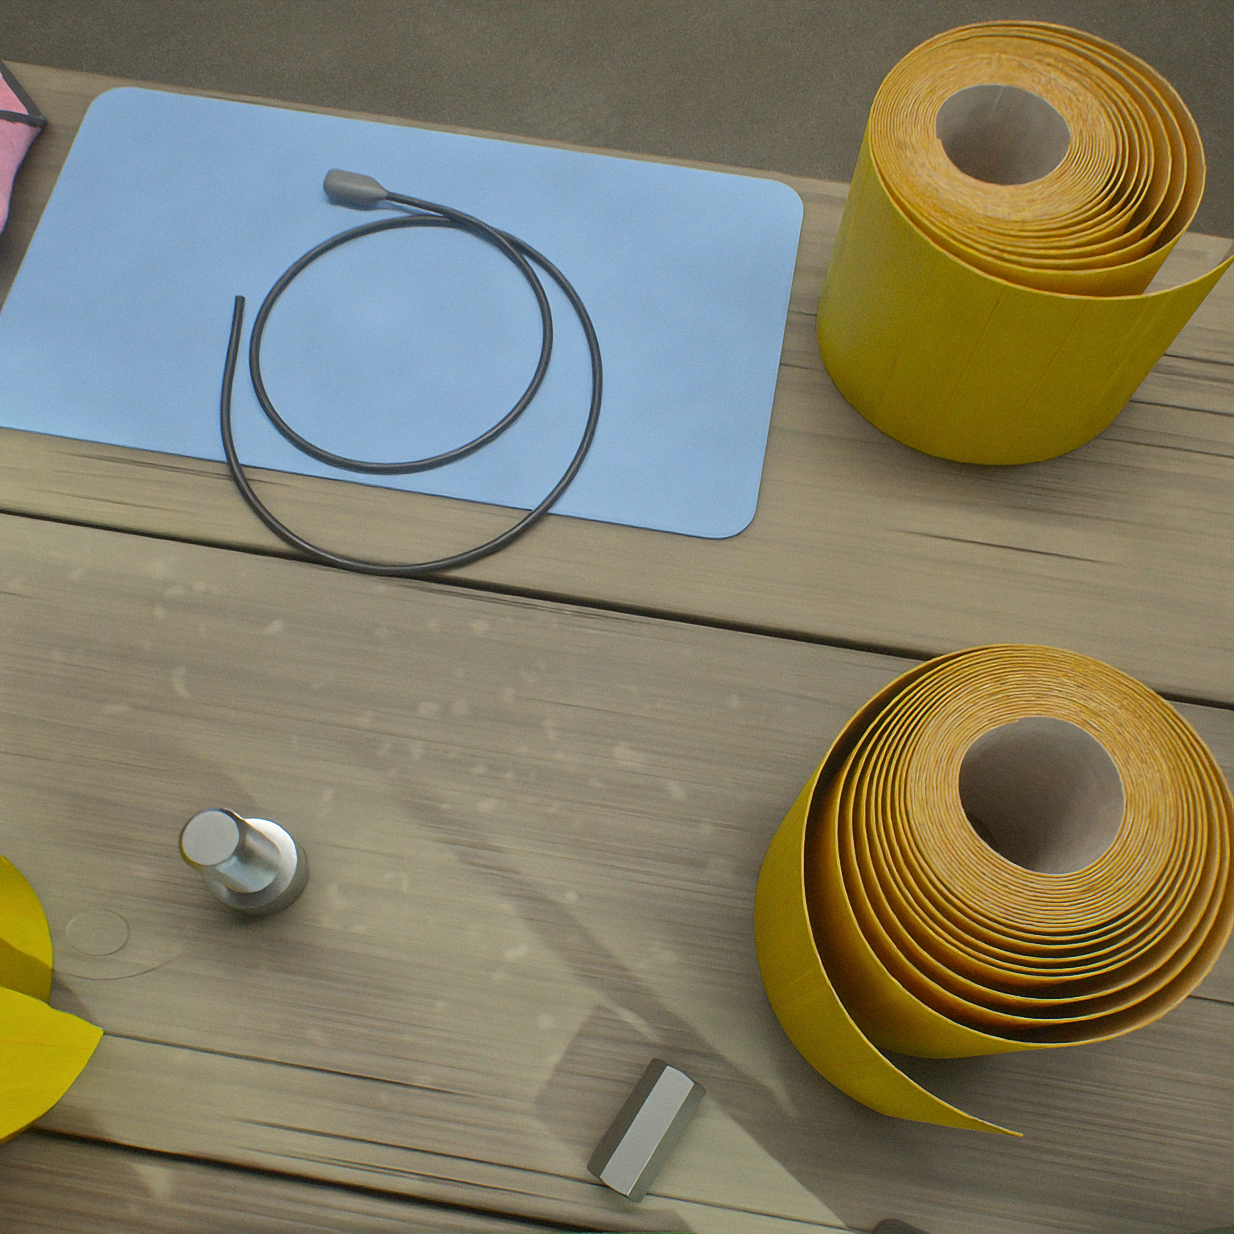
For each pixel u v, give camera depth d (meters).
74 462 0.504
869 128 0.428
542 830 0.454
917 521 0.502
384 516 0.498
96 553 0.490
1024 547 0.498
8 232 0.543
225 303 0.530
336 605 0.484
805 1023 0.384
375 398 0.515
